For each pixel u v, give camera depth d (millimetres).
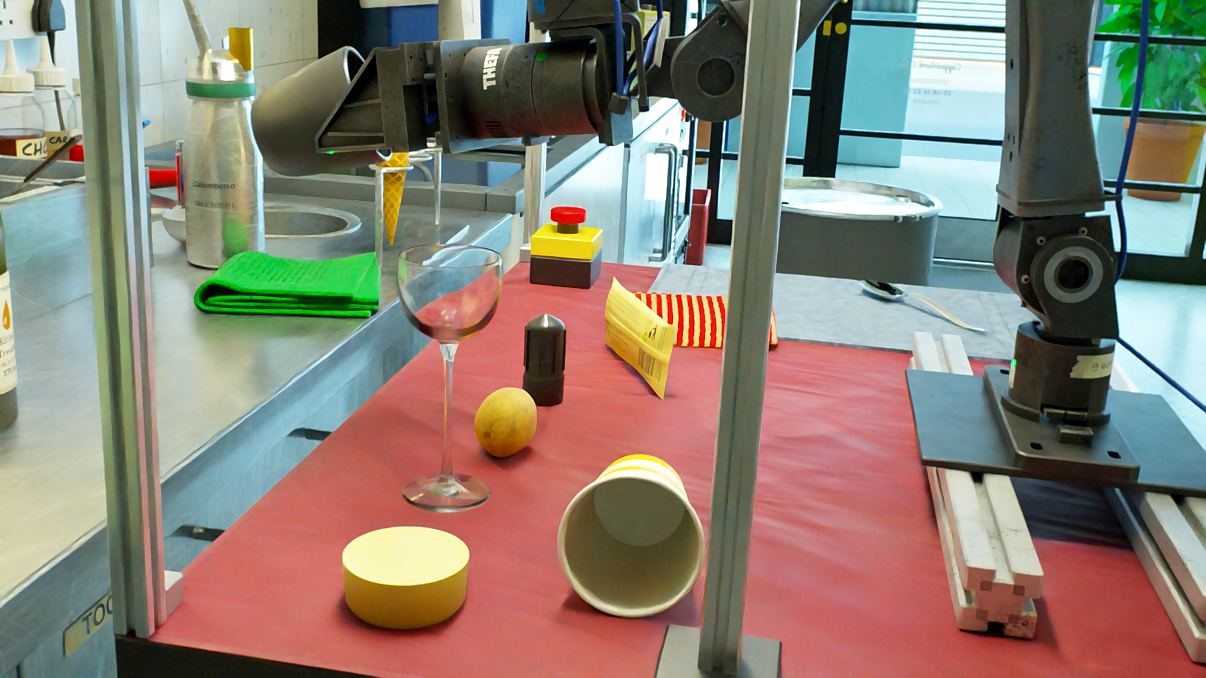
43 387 940
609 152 2445
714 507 580
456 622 659
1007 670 637
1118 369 1157
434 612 651
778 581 719
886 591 713
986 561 666
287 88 871
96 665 768
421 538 694
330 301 1156
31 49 1746
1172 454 815
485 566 721
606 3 782
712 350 1149
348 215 1598
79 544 701
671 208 3250
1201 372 4154
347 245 1439
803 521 800
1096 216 797
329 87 857
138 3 2008
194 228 1295
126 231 573
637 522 751
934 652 651
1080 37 766
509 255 1723
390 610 644
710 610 594
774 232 542
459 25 834
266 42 2485
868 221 2661
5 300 841
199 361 1015
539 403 984
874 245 2678
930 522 807
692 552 687
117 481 610
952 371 990
